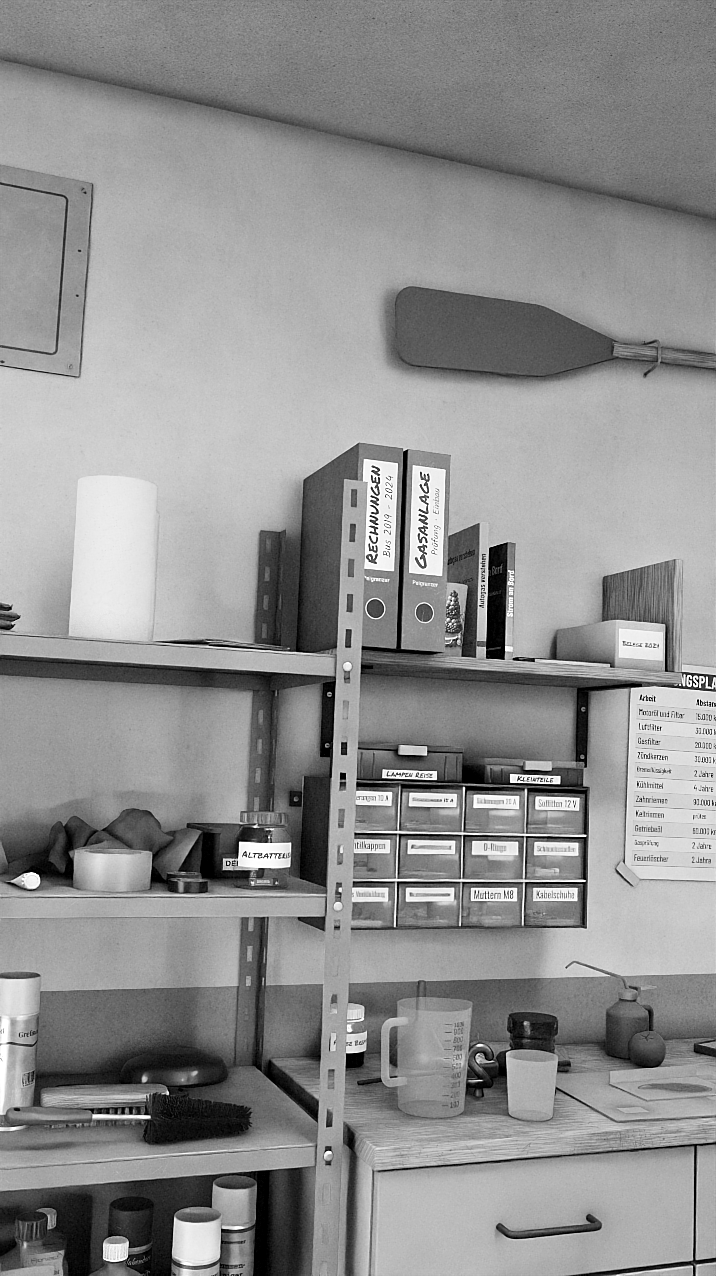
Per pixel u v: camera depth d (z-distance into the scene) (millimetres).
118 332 2090
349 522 1736
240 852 1718
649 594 2223
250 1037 2068
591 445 2399
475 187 2355
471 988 2220
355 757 1711
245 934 2079
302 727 2148
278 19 1916
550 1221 1700
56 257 2059
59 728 2003
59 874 1822
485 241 2353
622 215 2468
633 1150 1756
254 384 2167
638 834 2361
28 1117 1557
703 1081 2002
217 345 2149
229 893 1650
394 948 2175
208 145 2173
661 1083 1978
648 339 2466
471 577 2096
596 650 2171
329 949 1676
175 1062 1913
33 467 2022
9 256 2032
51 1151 1576
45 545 2019
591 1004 2302
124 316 2096
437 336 2256
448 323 2266
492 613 2143
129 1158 1566
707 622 2461
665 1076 2008
